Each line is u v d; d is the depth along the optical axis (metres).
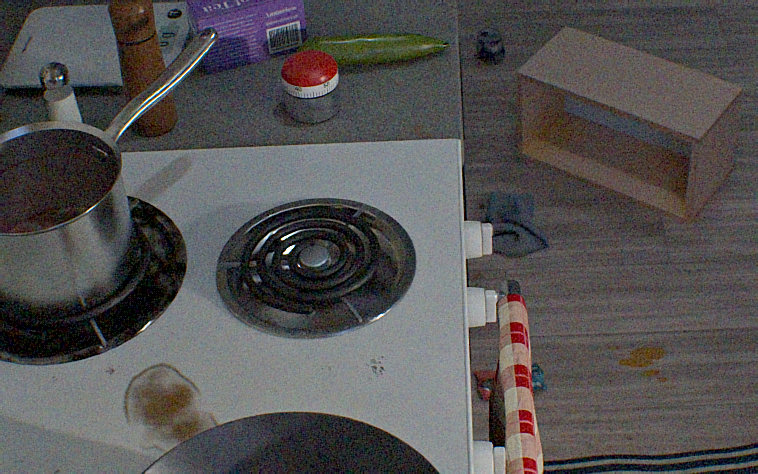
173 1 1.686
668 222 2.674
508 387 1.371
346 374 1.188
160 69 1.433
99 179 1.316
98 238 1.211
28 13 1.692
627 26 3.209
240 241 1.328
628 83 2.664
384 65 1.547
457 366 1.186
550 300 2.532
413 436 1.130
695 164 2.560
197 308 1.262
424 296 1.255
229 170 1.414
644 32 3.185
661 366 2.388
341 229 1.312
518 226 2.629
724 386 2.341
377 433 1.053
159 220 1.357
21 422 1.166
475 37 3.210
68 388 1.194
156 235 1.359
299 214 1.332
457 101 1.486
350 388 1.175
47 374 1.208
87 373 1.207
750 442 2.242
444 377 1.178
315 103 1.453
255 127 1.474
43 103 1.537
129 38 1.392
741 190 2.733
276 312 1.277
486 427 2.311
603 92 2.646
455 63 1.542
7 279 1.212
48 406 1.179
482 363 2.423
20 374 1.210
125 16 1.372
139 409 1.169
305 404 1.164
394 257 1.313
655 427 2.284
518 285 1.490
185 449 1.055
